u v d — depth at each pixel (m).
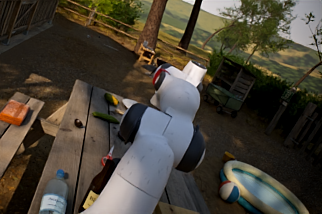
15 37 5.410
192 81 0.989
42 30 7.074
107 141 1.478
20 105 1.942
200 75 1.023
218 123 5.617
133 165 0.541
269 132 6.412
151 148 0.550
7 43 4.754
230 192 2.737
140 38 10.389
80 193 1.018
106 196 0.538
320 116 6.044
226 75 8.783
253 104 8.450
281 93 7.375
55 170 1.082
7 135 1.657
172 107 0.679
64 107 2.092
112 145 1.459
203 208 1.776
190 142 0.619
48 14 7.910
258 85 8.530
